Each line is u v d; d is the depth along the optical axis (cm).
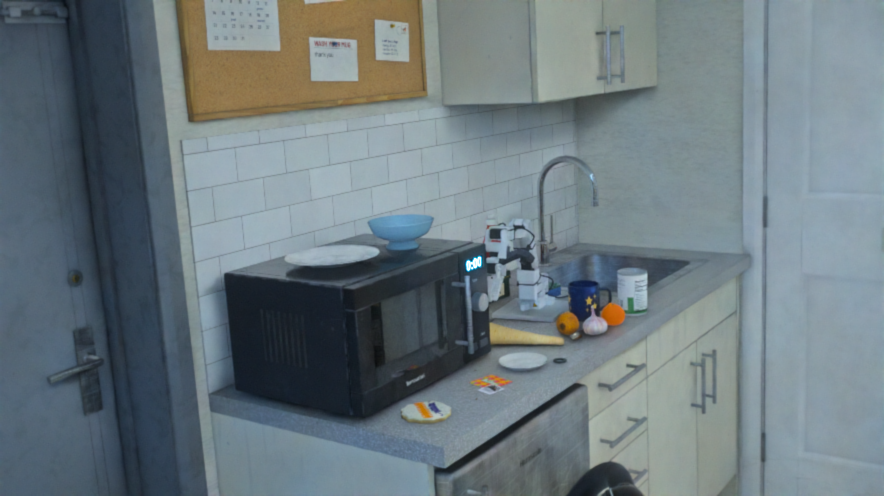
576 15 265.7
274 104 213.9
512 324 244.4
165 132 189.9
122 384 202.3
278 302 189.3
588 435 217.8
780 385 312.4
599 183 336.2
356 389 181.5
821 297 300.7
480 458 180.6
